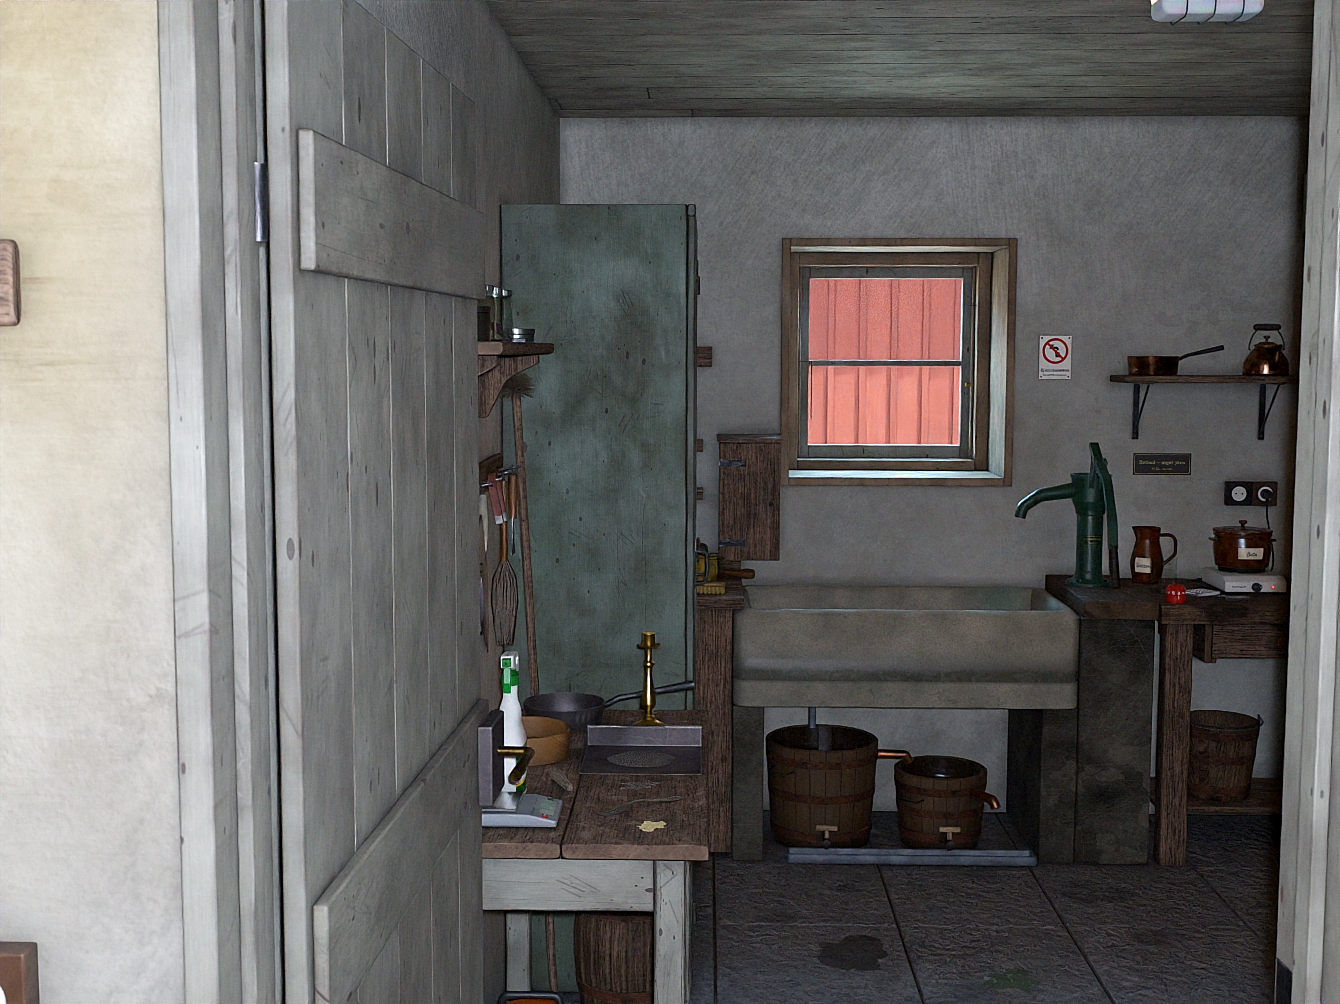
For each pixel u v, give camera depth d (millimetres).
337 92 1583
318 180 1461
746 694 4974
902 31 3913
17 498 1301
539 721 3287
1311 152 1392
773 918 4535
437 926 2110
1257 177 5342
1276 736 5521
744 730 5005
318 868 1536
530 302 3852
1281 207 5349
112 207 1276
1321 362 1332
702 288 5433
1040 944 4343
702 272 5428
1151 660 4946
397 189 1777
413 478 1943
